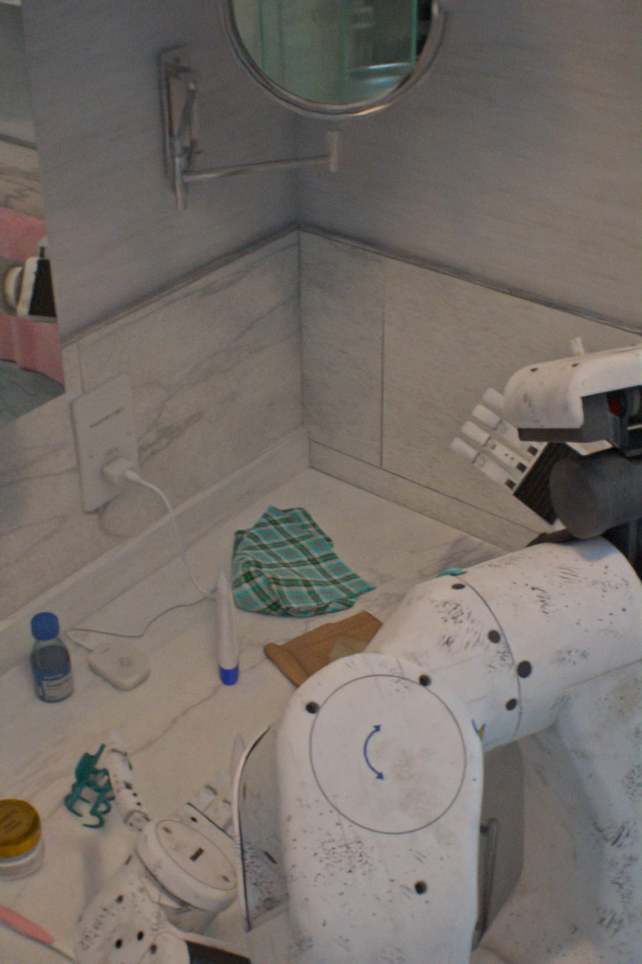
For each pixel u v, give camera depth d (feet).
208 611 5.445
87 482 5.185
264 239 5.589
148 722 4.930
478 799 2.323
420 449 5.825
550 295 5.107
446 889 2.242
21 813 4.354
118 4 4.593
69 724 4.927
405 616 2.559
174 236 5.202
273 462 6.060
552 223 4.963
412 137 5.189
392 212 5.409
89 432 5.102
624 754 2.707
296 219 5.746
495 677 2.492
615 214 4.782
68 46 4.489
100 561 5.398
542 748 2.833
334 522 5.928
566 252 4.980
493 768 5.111
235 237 5.481
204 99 5.075
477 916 5.532
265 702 5.006
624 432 2.600
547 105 4.762
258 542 5.660
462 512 5.829
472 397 5.519
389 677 2.368
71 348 4.929
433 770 2.314
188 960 2.943
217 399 5.685
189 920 3.176
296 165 4.511
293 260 5.769
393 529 5.878
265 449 6.049
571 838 2.949
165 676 5.133
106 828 4.515
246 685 5.084
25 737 4.875
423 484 5.903
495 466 4.649
